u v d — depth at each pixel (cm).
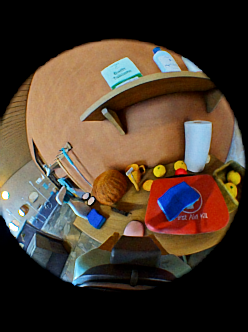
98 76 13.2
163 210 11.4
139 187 31.8
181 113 16.5
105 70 7.2
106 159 44.3
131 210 23.6
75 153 48.2
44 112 26.1
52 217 129.7
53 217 128.5
